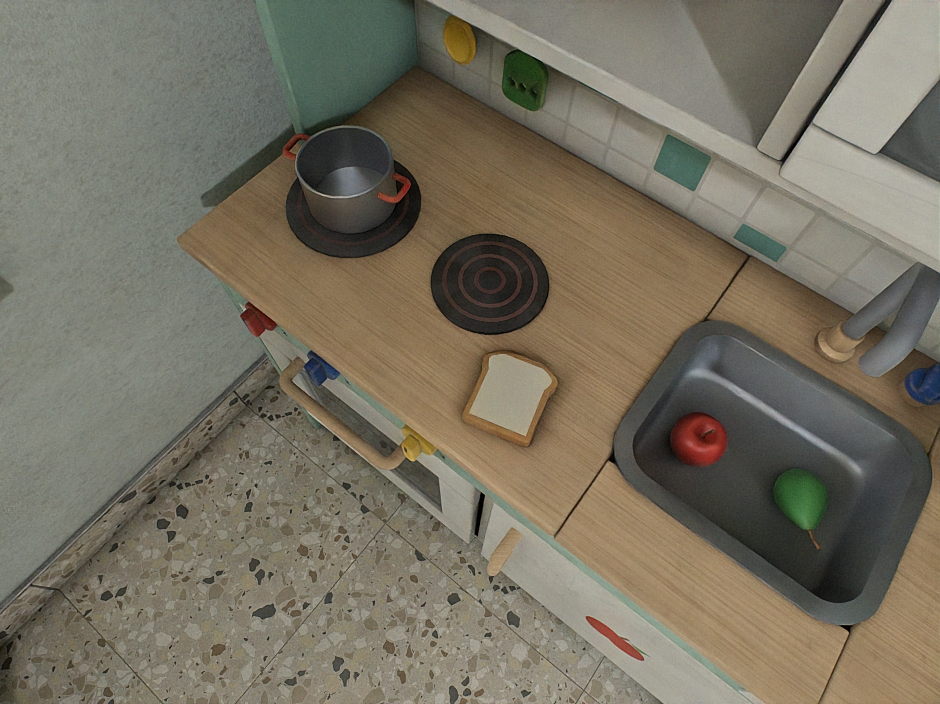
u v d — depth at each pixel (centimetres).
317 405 65.4
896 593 44.9
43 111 53.8
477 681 90.7
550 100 61.0
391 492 103.3
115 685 89.3
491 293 55.6
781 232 54.7
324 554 98.5
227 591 95.6
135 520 100.2
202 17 60.9
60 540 90.2
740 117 31.5
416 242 58.5
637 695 90.3
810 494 49.2
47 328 67.2
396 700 89.3
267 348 77.8
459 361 52.9
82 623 93.0
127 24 55.4
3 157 53.3
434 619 94.4
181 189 71.2
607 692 90.4
